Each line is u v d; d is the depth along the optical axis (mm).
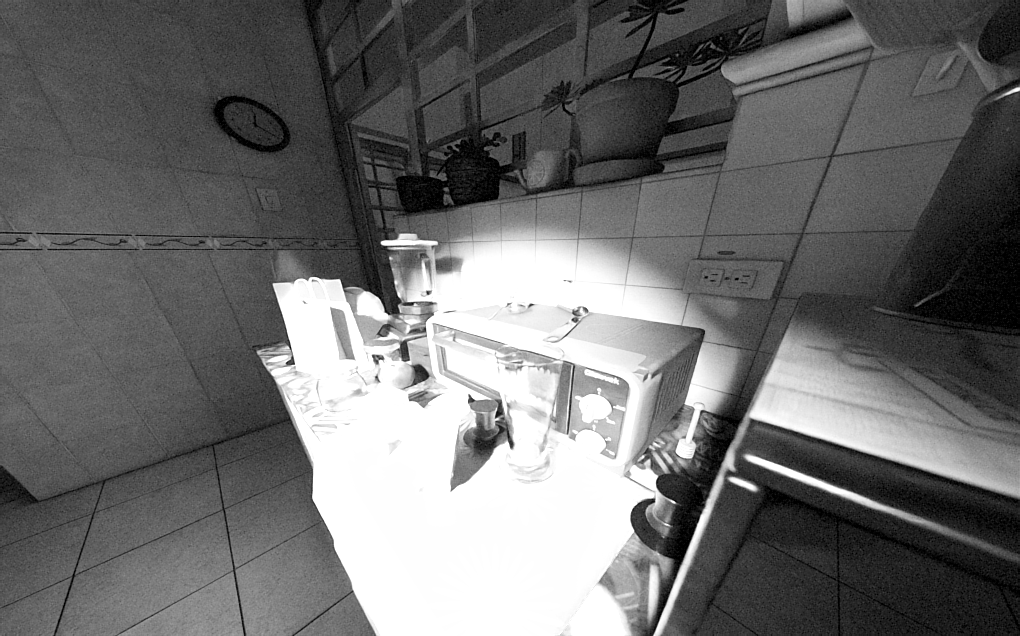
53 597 802
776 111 359
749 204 402
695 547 88
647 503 314
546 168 621
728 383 489
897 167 314
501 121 785
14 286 948
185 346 1263
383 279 1694
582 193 554
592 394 326
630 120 460
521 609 227
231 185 1224
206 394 1358
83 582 838
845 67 318
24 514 1052
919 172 306
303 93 1298
